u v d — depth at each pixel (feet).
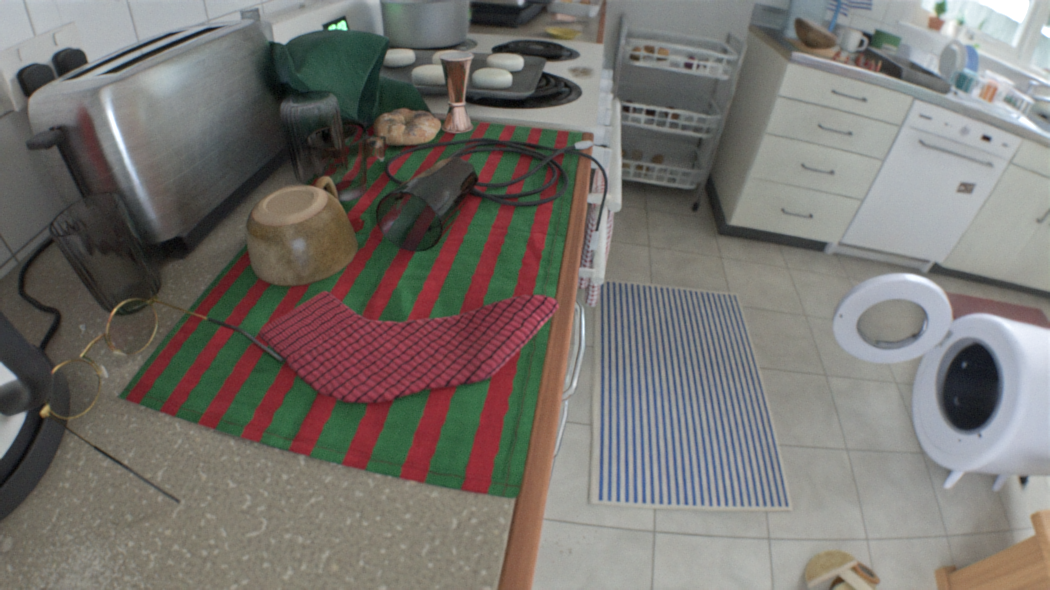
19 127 1.165
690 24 6.056
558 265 1.382
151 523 0.733
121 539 0.694
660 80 6.769
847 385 4.654
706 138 7.322
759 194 5.820
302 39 1.638
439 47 3.087
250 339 1.018
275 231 1.166
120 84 0.945
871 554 3.219
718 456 3.996
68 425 0.858
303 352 1.067
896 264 6.470
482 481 0.881
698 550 3.360
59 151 0.985
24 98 1.096
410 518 0.816
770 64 5.057
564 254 1.429
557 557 3.319
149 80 1.013
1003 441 2.824
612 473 3.865
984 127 4.355
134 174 1.082
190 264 1.316
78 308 1.141
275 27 2.255
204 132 1.261
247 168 1.513
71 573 0.615
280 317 1.148
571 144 2.011
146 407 0.930
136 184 1.101
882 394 4.556
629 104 6.040
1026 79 5.049
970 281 6.293
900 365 4.884
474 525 0.815
